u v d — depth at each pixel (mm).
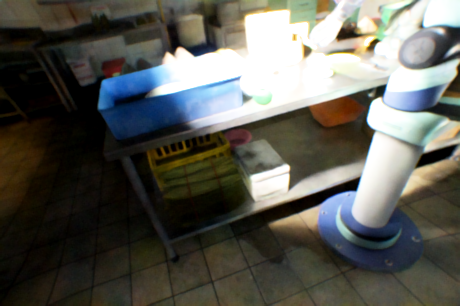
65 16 3031
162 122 866
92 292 1255
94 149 2360
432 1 708
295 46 1163
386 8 1543
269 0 3592
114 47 3385
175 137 858
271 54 1193
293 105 939
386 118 850
